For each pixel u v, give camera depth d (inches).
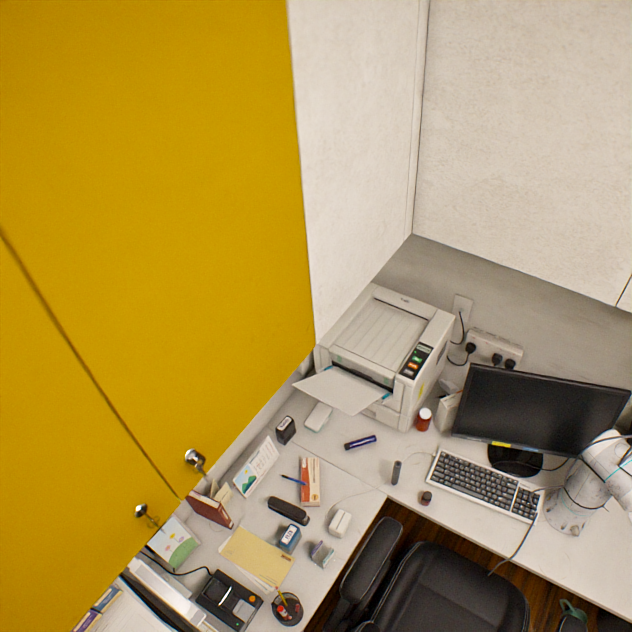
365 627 44.29
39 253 14.21
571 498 49.11
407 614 53.48
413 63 32.61
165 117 16.50
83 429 18.70
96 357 18.05
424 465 60.87
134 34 13.93
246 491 58.13
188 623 47.72
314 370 73.37
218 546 54.20
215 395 26.95
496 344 65.44
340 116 27.01
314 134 25.46
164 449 24.40
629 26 24.94
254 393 30.99
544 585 72.29
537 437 55.88
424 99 36.32
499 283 59.76
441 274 64.71
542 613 69.13
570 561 50.08
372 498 58.02
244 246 24.07
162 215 18.40
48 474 17.73
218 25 16.68
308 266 30.87
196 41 16.16
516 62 30.32
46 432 16.97
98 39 12.97
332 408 68.23
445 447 62.56
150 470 23.93
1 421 15.00
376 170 34.18
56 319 15.73
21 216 13.18
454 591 54.88
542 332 60.53
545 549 51.43
